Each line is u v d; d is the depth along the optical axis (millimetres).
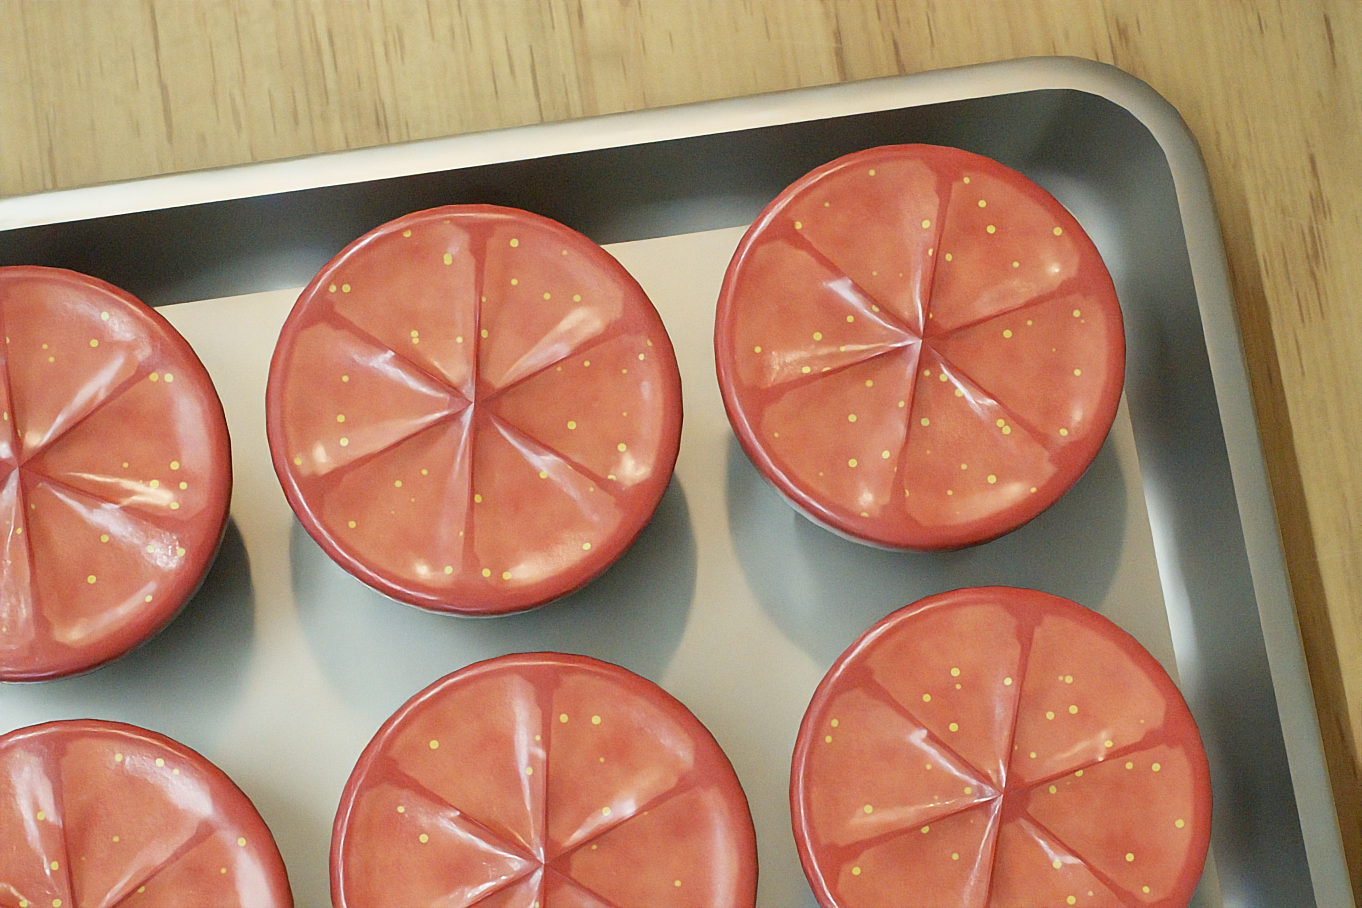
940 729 453
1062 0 507
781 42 504
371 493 457
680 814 450
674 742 452
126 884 445
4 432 457
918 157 469
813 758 451
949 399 463
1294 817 465
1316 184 502
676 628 483
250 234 484
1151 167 487
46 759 447
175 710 478
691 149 483
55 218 475
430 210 465
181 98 498
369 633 481
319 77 500
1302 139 504
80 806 447
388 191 481
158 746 448
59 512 455
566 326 463
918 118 486
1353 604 489
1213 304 479
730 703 481
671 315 493
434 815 448
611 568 485
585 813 450
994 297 466
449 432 459
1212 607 481
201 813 447
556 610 483
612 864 448
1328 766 484
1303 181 502
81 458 457
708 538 486
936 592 486
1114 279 496
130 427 458
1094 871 449
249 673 479
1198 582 484
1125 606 486
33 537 453
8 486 455
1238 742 478
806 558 486
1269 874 472
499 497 458
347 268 463
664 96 501
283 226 484
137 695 478
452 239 465
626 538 456
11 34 499
